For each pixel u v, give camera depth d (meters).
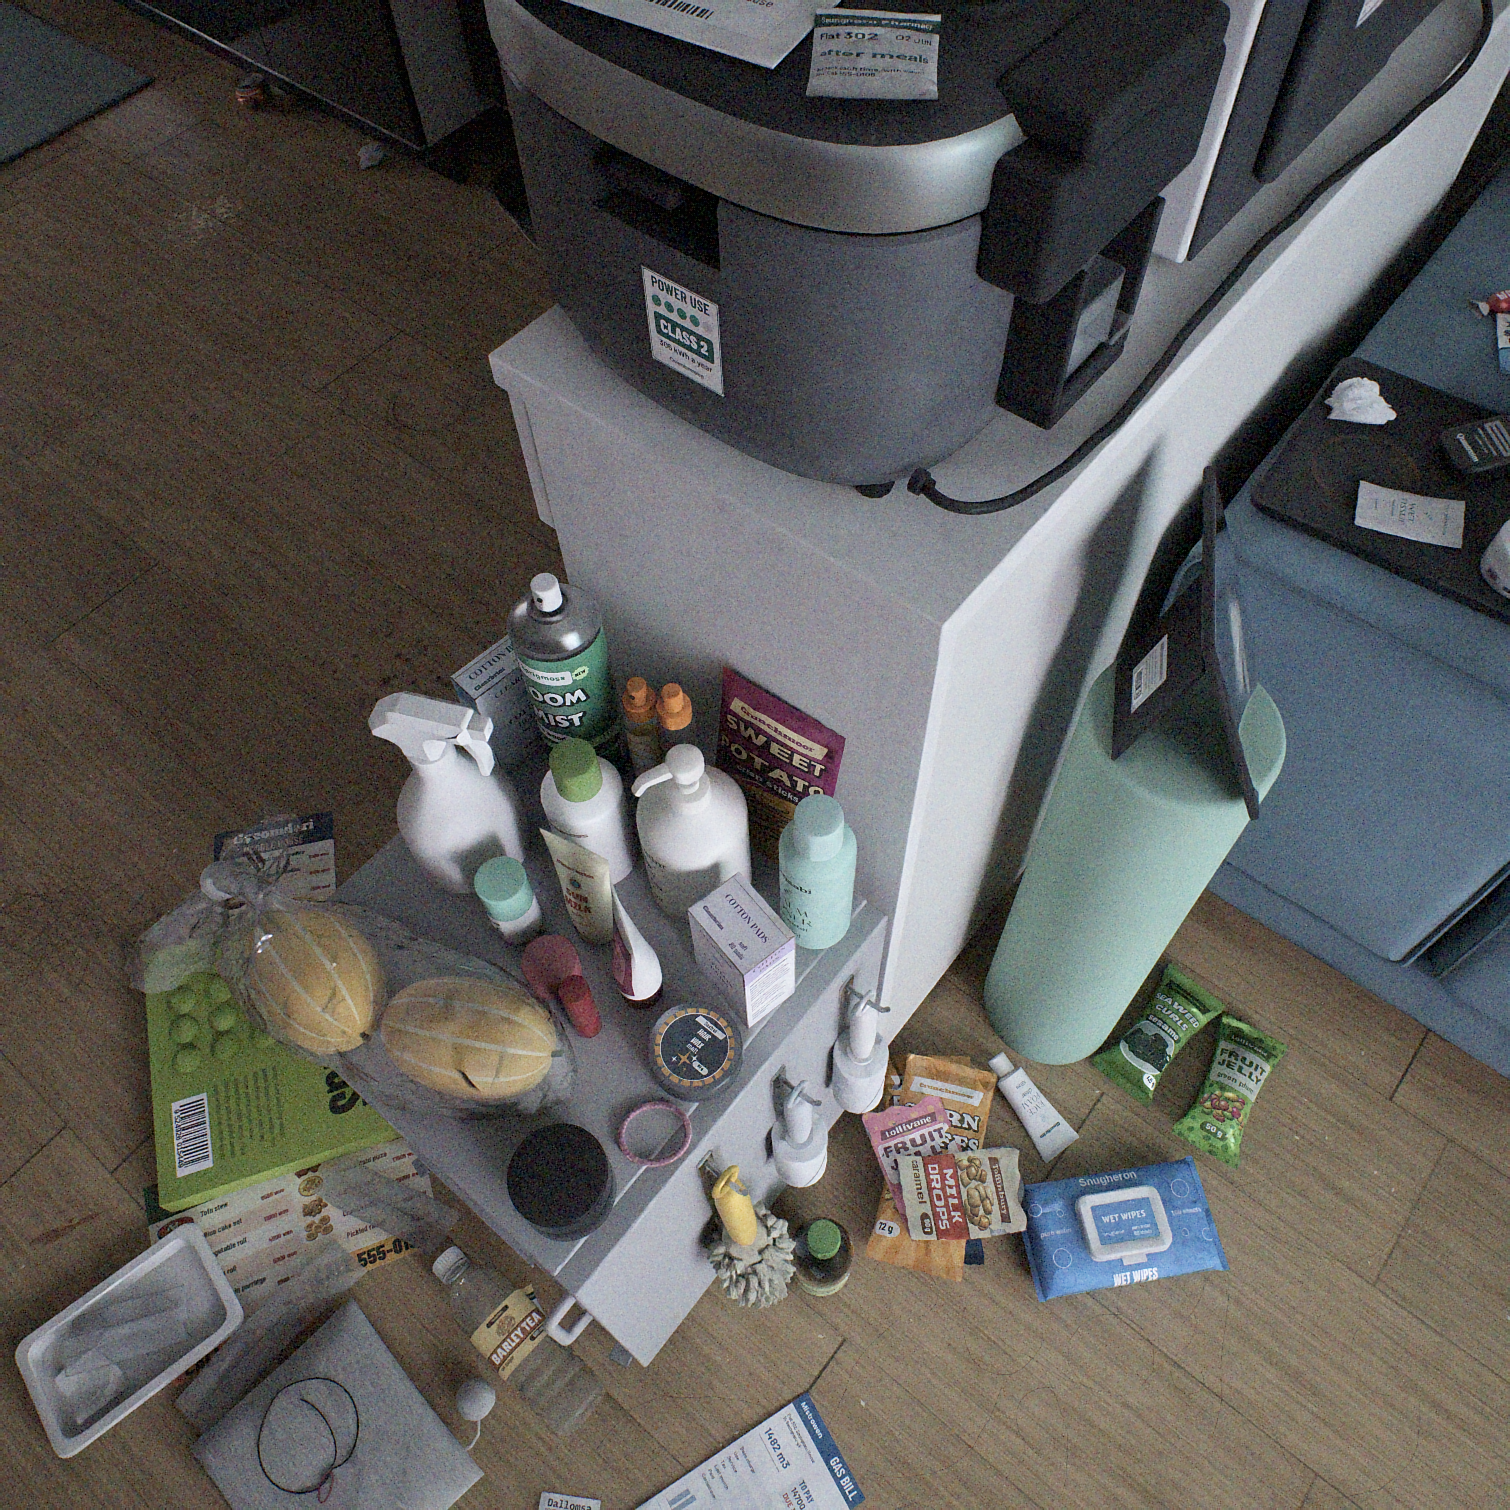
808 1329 1.261
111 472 1.940
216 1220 1.332
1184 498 1.026
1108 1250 1.246
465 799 0.898
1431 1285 1.267
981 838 1.128
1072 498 0.735
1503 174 1.261
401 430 1.973
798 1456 1.199
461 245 2.222
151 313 2.144
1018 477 0.726
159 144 2.416
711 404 0.688
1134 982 1.205
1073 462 0.715
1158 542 1.039
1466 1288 1.265
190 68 2.559
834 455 0.672
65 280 2.198
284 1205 1.338
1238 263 0.815
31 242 2.260
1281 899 1.274
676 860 0.859
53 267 2.219
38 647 1.758
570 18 0.570
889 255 0.560
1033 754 1.109
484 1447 1.212
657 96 0.550
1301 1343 1.242
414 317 2.120
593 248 0.662
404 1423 1.177
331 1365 1.205
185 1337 1.268
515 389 0.802
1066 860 1.047
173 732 1.674
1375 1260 1.282
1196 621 0.839
